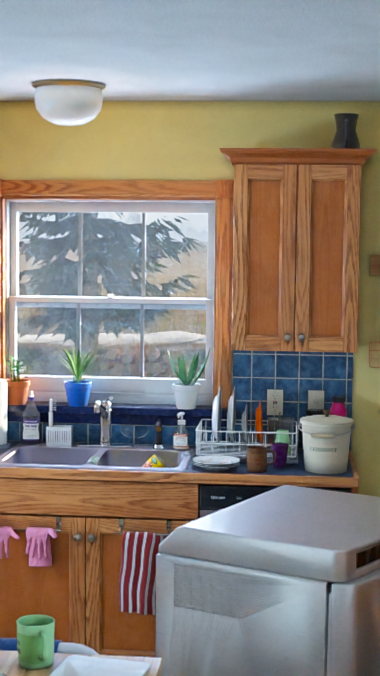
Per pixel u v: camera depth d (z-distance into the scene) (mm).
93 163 5080
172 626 3460
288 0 2911
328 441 4513
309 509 3679
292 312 4734
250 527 3438
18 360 5124
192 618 3421
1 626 4675
